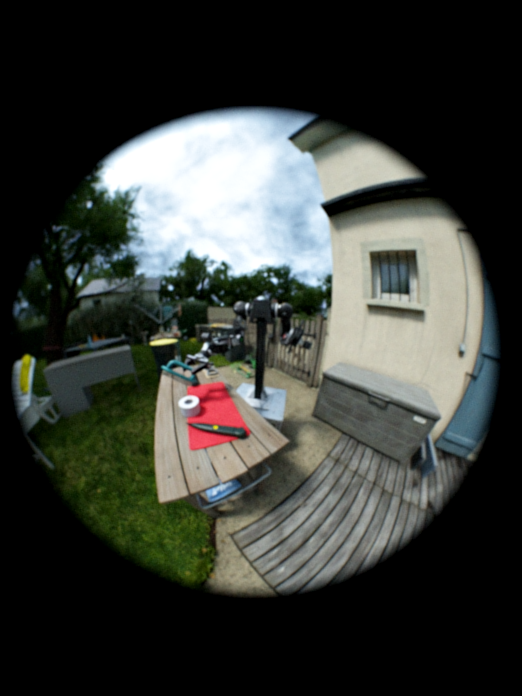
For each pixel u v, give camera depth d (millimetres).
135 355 3239
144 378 1896
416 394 560
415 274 597
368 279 1033
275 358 2698
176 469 217
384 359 1041
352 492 423
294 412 1439
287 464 780
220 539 225
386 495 272
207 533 239
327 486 532
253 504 472
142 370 2240
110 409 965
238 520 359
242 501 490
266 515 409
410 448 407
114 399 1145
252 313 779
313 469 703
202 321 7253
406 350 808
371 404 785
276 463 796
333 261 1341
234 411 487
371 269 1014
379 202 463
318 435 1052
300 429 1160
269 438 363
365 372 1118
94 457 358
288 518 362
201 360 523
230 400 559
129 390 1459
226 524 325
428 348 585
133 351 3721
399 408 570
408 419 489
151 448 723
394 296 903
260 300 743
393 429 584
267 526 321
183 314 6305
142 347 4294
